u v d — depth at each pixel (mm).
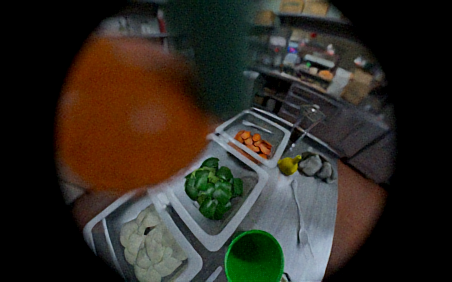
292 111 1513
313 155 274
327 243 139
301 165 278
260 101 1954
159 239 121
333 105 1017
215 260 137
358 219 656
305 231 165
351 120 918
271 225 184
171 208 199
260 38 1428
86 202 652
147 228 145
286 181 259
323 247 135
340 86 864
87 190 708
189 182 205
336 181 249
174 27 2406
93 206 654
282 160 290
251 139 309
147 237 121
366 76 689
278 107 1965
